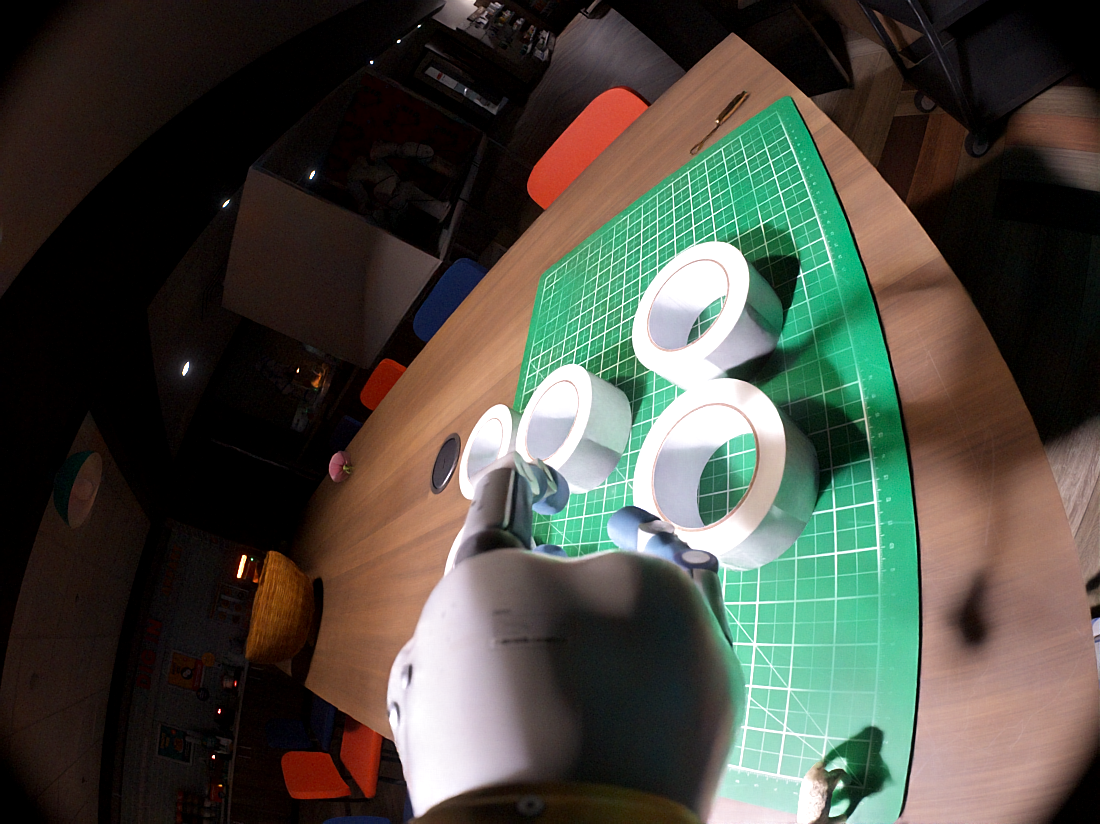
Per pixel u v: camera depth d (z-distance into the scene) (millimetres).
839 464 238
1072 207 605
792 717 199
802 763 181
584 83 4546
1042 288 683
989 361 177
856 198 280
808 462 239
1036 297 696
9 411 1239
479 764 61
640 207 538
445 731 68
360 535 1083
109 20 1041
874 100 1246
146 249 1947
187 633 4462
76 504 1343
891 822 128
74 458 1235
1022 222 740
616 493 394
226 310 4709
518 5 7825
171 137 2220
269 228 1917
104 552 2692
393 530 871
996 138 810
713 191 427
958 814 106
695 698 73
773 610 239
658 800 55
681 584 92
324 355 7318
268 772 3818
